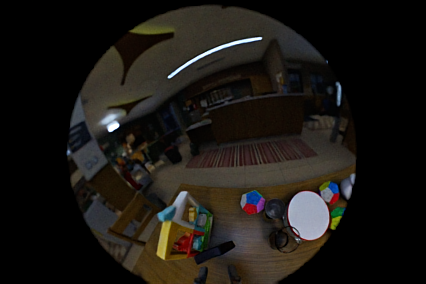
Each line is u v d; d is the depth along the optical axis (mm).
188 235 116
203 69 2359
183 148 3270
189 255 82
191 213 156
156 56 838
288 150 1215
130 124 3530
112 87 723
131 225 656
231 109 1682
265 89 2334
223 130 2056
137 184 984
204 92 3334
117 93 1033
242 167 1375
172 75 1956
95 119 901
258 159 1378
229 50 1353
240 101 1485
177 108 4190
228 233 174
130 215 275
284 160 1088
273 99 1242
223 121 1918
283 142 1466
